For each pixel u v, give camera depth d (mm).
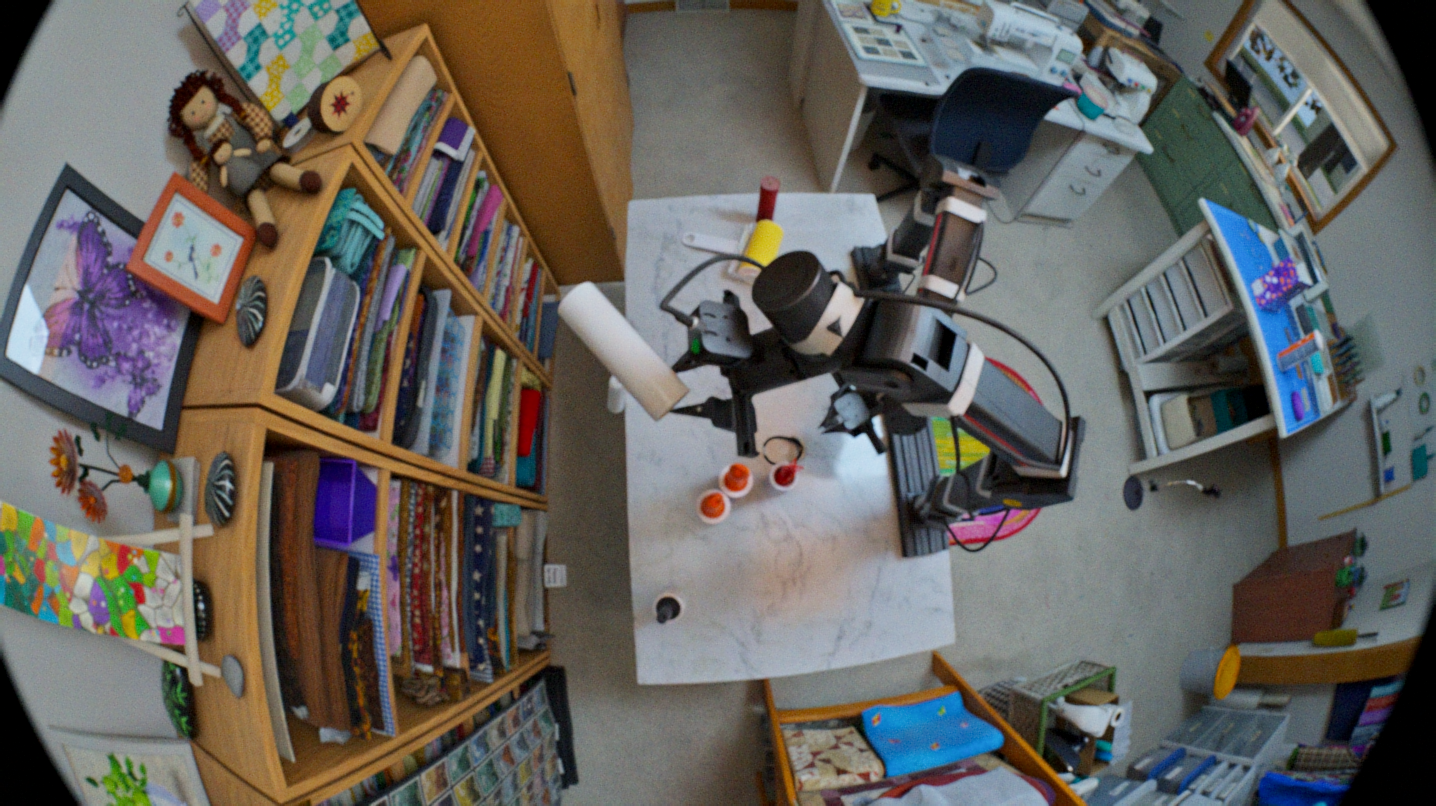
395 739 523
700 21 2535
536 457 1504
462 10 695
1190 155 1725
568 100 994
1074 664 963
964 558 1476
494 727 849
